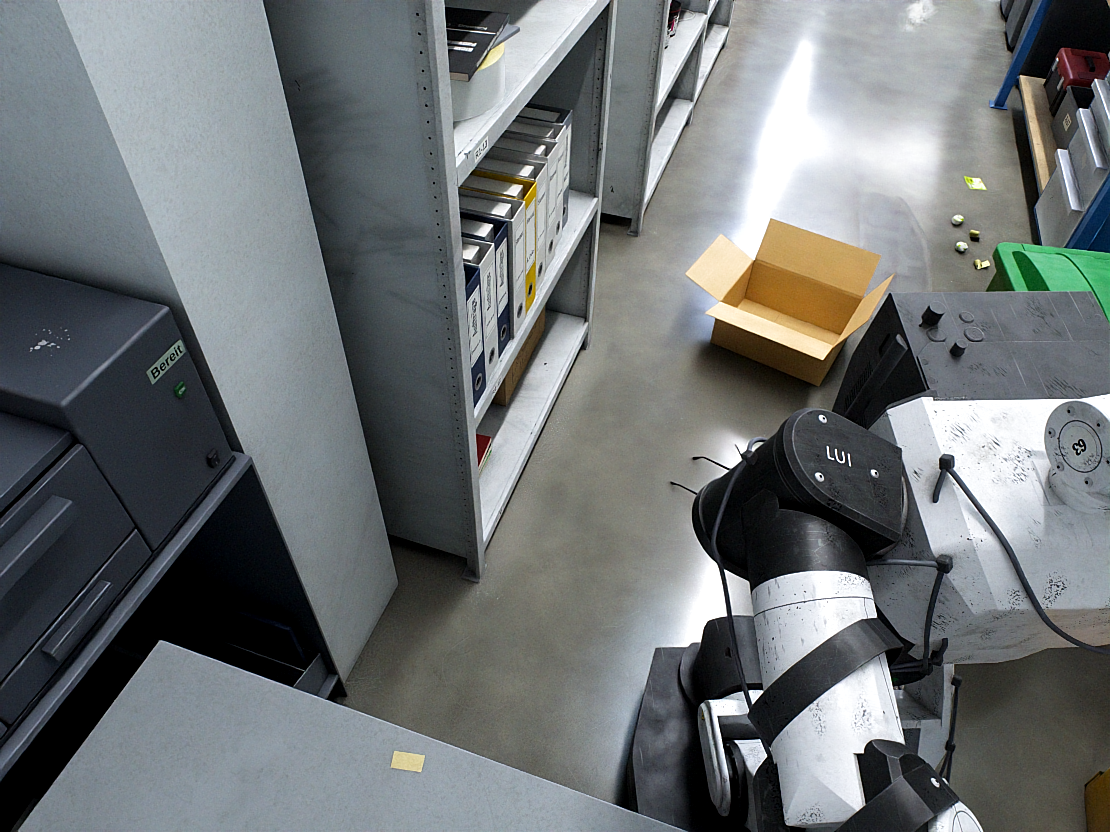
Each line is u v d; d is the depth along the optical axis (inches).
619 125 113.17
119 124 32.38
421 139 45.96
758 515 24.24
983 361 26.84
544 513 86.20
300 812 33.84
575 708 71.14
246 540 54.59
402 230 51.37
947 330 27.65
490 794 34.52
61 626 35.82
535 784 34.85
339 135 47.68
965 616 24.32
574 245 82.94
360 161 48.54
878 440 24.97
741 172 138.87
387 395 64.46
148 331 36.52
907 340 27.39
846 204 132.23
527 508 86.62
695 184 135.65
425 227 50.55
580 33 65.48
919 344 27.26
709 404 98.50
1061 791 67.09
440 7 40.27
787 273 106.80
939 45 181.48
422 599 78.49
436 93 42.77
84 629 36.53
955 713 37.21
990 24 191.46
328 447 57.47
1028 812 65.85
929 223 128.73
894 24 190.00
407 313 56.78
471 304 57.70
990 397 26.03
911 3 200.40
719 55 174.57
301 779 34.78
